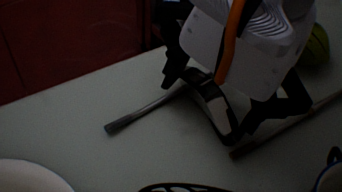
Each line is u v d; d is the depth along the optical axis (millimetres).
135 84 803
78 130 779
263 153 771
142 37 1641
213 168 763
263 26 579
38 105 790
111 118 785
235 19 573
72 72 1663
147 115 788
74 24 1716
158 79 806
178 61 742
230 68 690
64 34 1704
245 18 579
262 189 755
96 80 804
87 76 806
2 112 786
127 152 769
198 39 691
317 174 762
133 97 796
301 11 621
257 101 709
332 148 708
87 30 1710
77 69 1667
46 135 776
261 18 581
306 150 773
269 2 596
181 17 710
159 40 1656
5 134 776
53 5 1737
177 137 777
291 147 775
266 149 773
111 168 762
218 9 587
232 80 700
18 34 1702
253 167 765
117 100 794
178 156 768
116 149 771
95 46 1692
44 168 744
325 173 676
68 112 787
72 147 771
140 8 1541
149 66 812
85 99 794
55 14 1727
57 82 1652
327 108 794
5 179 740
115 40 1700
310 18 646
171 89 801
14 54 1680
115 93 798
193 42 698
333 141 778
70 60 1676
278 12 592
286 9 611
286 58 653
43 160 764
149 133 779
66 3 1740
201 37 687
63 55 1681
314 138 779
